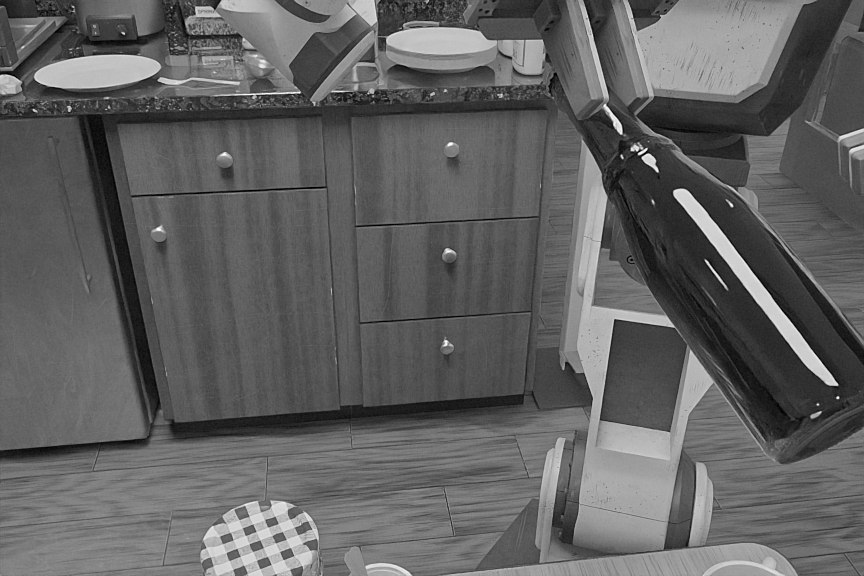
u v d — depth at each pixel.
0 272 1.680
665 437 0.949
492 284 1.835
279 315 1.799
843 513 1.823
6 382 1.815
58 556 1.697
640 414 0.958
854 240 2.982
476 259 1.796
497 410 2.122
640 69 0.419
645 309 2.557
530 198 1.737
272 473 1.914
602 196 0.889
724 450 1.999
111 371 1.839
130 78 1.584
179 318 1.767
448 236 1.757
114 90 1.521
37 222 1.636
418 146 1.642
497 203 1.732
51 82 1.518
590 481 0.943
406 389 1.953
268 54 0.648
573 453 0.997
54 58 1.707
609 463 0.931
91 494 1.850
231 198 1.643
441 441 2.019
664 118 0.781
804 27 0.689
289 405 1.929
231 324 1.793
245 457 1.960
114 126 1.556
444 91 1.562
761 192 3.348
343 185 1.683
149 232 1.656
